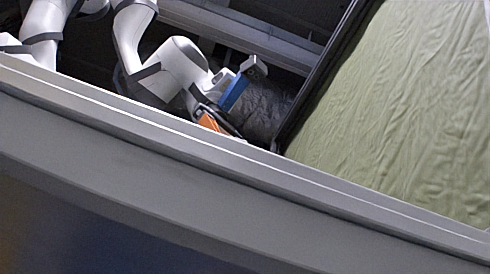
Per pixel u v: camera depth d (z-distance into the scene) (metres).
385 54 1.042
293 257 0.335
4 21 2.716
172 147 0.336
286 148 1.817
